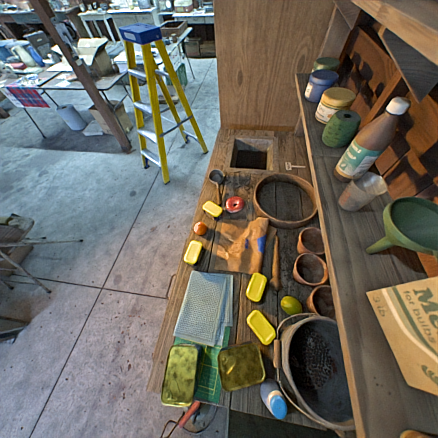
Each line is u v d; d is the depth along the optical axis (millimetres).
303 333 552
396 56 329
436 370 218
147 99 3358
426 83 356
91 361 1232
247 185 929
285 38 864
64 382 1177
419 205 290
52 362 1238
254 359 474
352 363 271
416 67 338
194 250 689
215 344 561
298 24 819
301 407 481
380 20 280
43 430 1062
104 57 2115
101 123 2621
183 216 1865
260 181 857
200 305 613
